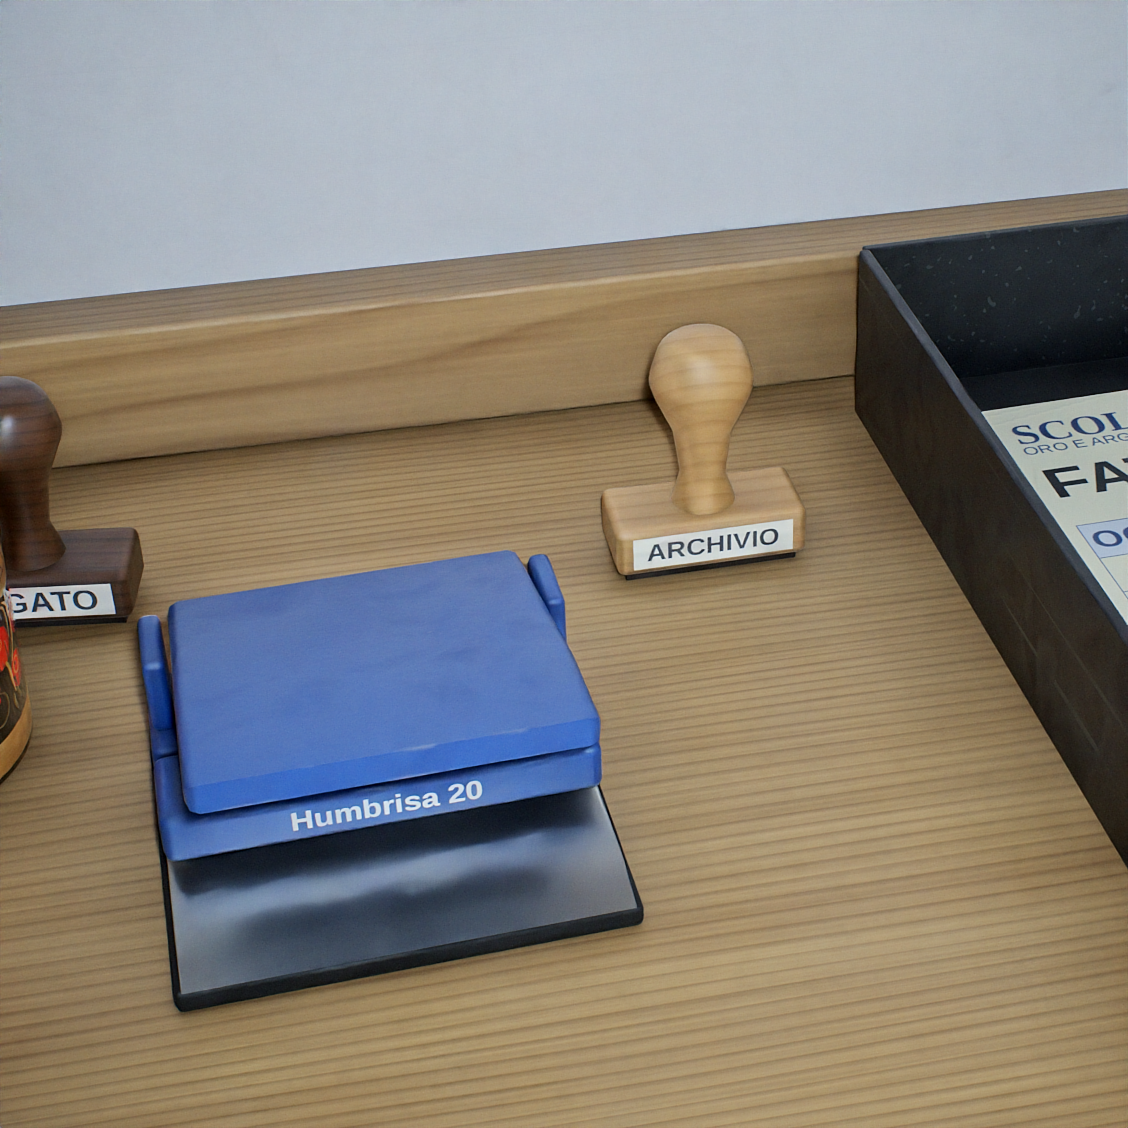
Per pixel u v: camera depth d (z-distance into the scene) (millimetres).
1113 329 775
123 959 550
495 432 761
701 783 603
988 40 761
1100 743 577
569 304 750
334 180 741
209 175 732
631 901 554
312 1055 523
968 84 769
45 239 732
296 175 738
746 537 681
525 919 549
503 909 550
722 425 661
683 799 597
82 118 713
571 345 758
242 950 539
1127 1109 504
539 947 551
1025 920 556
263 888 555
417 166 744
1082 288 763
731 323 766
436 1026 530
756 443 752
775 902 563
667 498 687
